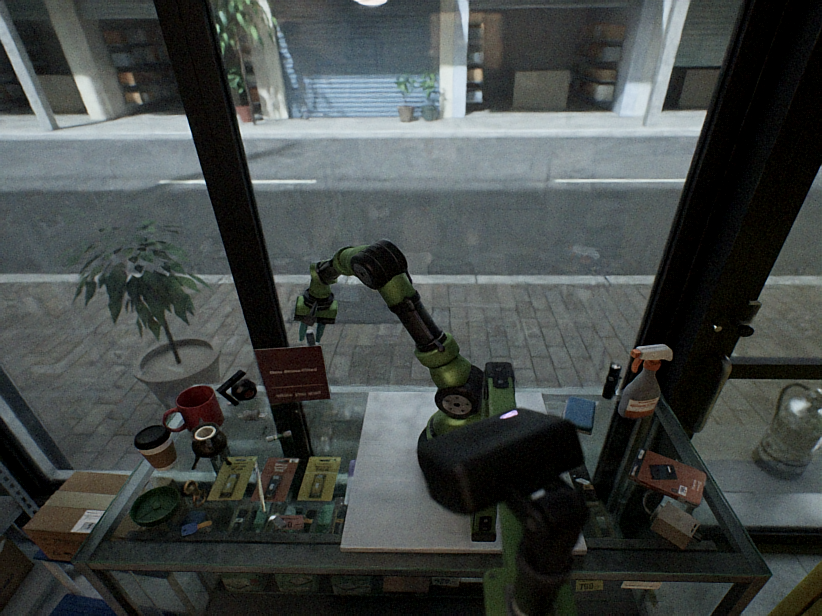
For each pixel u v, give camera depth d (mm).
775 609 1227
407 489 938
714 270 1113
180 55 953
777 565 1697
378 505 906
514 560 372
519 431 302
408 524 871
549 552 268
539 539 262
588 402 1136
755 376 1282
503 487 279
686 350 1237
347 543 839
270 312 1318
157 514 908
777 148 923
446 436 327
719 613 909
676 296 1250
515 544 383
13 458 1731
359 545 836
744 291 1128
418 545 835
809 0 831
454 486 275
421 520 878
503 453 283
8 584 1509
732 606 870
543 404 1148
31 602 1507
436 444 316
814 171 959
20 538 1820
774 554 1733
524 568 290
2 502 1456
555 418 311
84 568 847
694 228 1140
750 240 1037
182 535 870
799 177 967
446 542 839
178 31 929
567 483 279
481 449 287
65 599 1417
